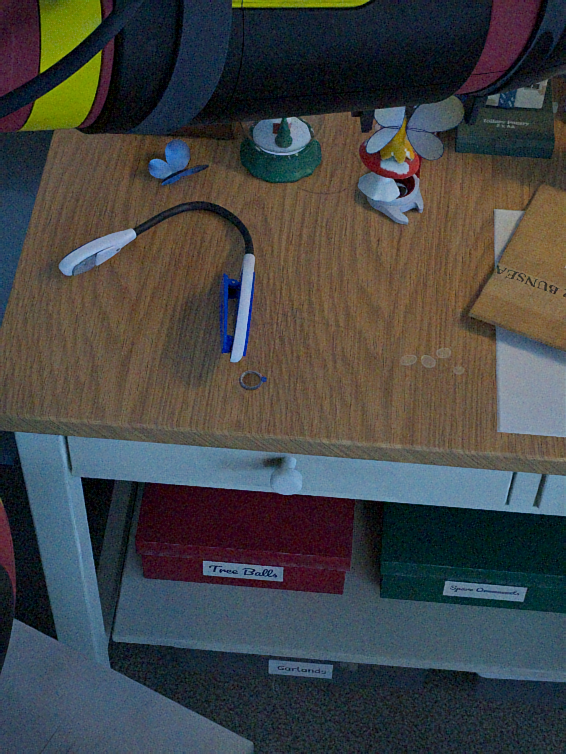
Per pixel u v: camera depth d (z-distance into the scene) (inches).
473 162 57.68
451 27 24.55
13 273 74.90
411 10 24.02
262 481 53.08
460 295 53.12
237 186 56.49
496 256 54.40
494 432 49.16
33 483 54.09
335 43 23.51
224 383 50.23
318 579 69.27
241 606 69.72
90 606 61.55
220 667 76.21
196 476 53.18
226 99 23.26
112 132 23.38
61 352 50.94
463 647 68.61
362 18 23.58
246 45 22.68
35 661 45.42
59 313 52.09
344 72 23.98
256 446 49.34
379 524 72.89
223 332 49.69
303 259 54.08
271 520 68.41
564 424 49.43
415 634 68.99
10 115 21.82
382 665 76.51
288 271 53.67
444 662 68.11
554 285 53.24
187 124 23.79
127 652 76.64
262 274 53.55
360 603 69.98
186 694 75.18
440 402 49.92
